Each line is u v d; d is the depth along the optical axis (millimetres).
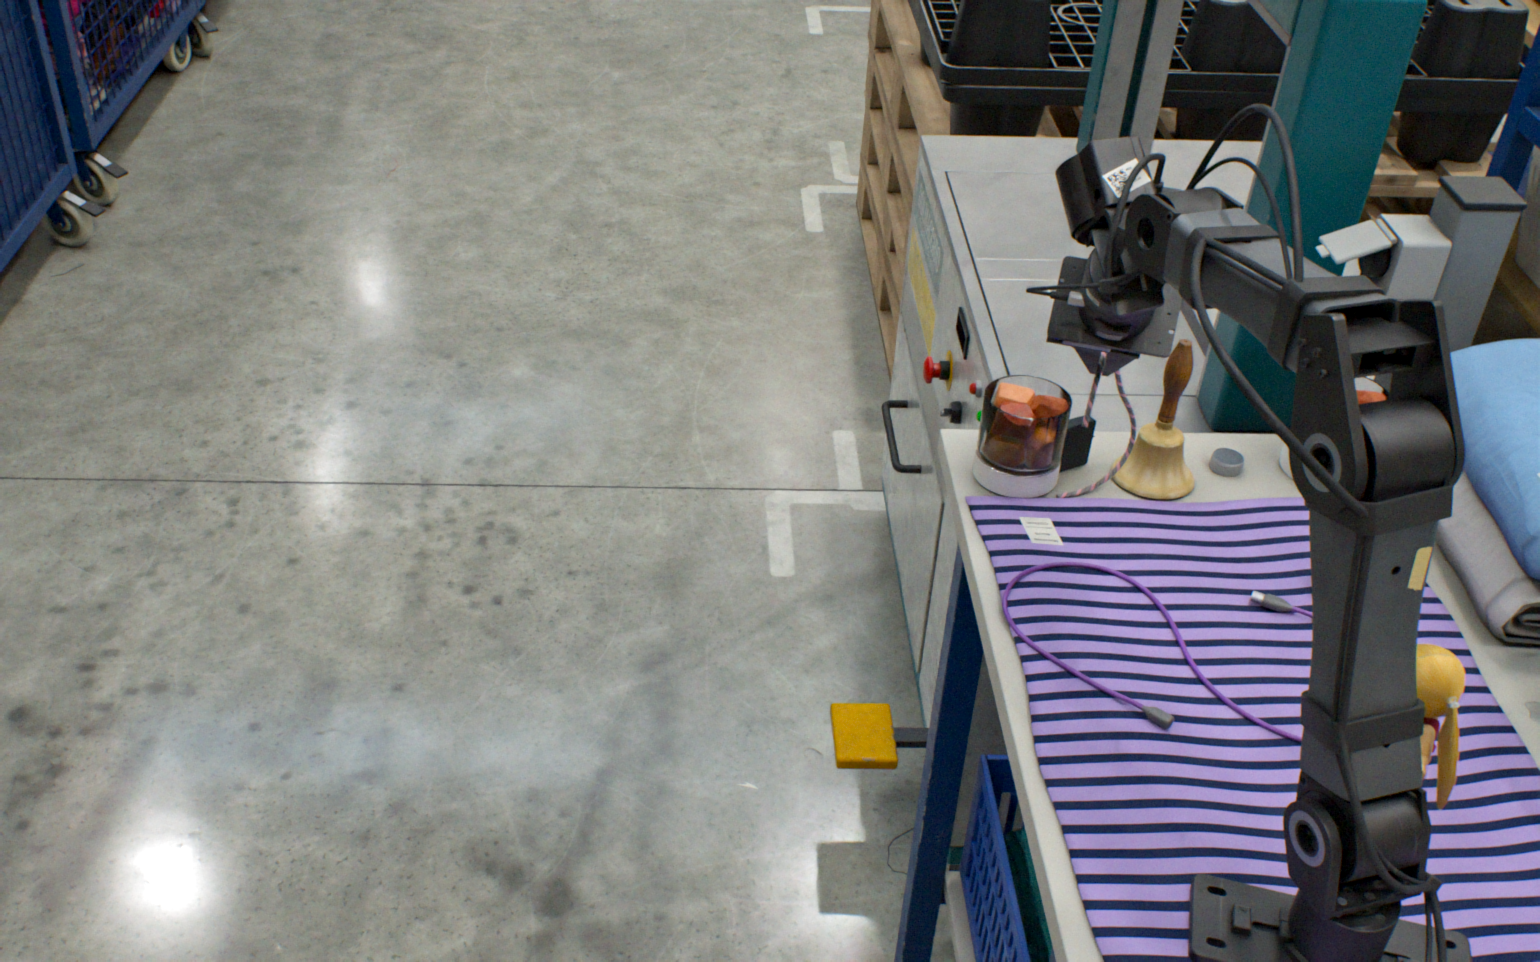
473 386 3288
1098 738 1257
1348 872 1016
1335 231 1668
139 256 3676
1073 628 1367
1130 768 1232
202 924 2145
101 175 3803
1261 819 1196
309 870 2228
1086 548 1463
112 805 2310
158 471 2989
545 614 2700
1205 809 1201
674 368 3388
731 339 3501
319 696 2513
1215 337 948
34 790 2327
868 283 3749
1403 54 1553
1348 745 991
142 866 2221
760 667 2615
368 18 5041
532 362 3379
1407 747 1007
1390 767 1005
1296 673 1334
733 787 2391
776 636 2681
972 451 1592
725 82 4756
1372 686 994
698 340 3491
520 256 3775
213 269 3643
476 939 2144
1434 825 1200
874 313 3630
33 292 3516
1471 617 1412
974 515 1496
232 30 4891
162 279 3593
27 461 2995
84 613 2650
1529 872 1166
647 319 3557
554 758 2424
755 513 2969
